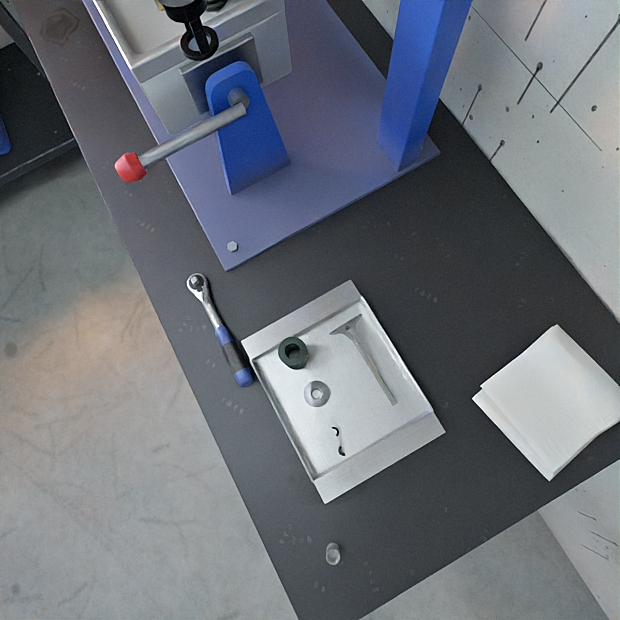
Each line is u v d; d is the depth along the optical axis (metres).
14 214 1.792
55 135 1.610
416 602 1.312
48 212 1.781
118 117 0.750
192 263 0.667
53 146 1.598
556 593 1.289
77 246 1.729
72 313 1.655
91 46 0.797
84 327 1.636
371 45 0.746
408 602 1.314
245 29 0.475
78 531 1.446
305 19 0.760
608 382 0.554
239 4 0.454
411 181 0.672
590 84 0.458
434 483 0.558
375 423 0.579
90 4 0.811
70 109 0.763
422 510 0.551
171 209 0.694
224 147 0.569
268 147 0.618
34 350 1.628
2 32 1.738
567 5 0.438
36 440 1.538
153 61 0.451
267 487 0.573
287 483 0.572
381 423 0.579
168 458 1.484
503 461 0.558
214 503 1.434
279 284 0.646
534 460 0.553
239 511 1.421
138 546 1.419
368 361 0.581
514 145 0.611
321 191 0.670
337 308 0.603
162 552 1.408
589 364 0.558
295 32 0.754
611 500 0.875
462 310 0.613
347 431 0.579
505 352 0.593
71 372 1.594
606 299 0.598
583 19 0.430
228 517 1.419
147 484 1.467
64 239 1.742
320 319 0.601
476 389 0.584
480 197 0.656
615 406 0.543
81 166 1.827
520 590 1.298
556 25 0.460
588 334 0.590
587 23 0.428
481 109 0.636
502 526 0.538
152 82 0.472
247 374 0.592
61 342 1.628
